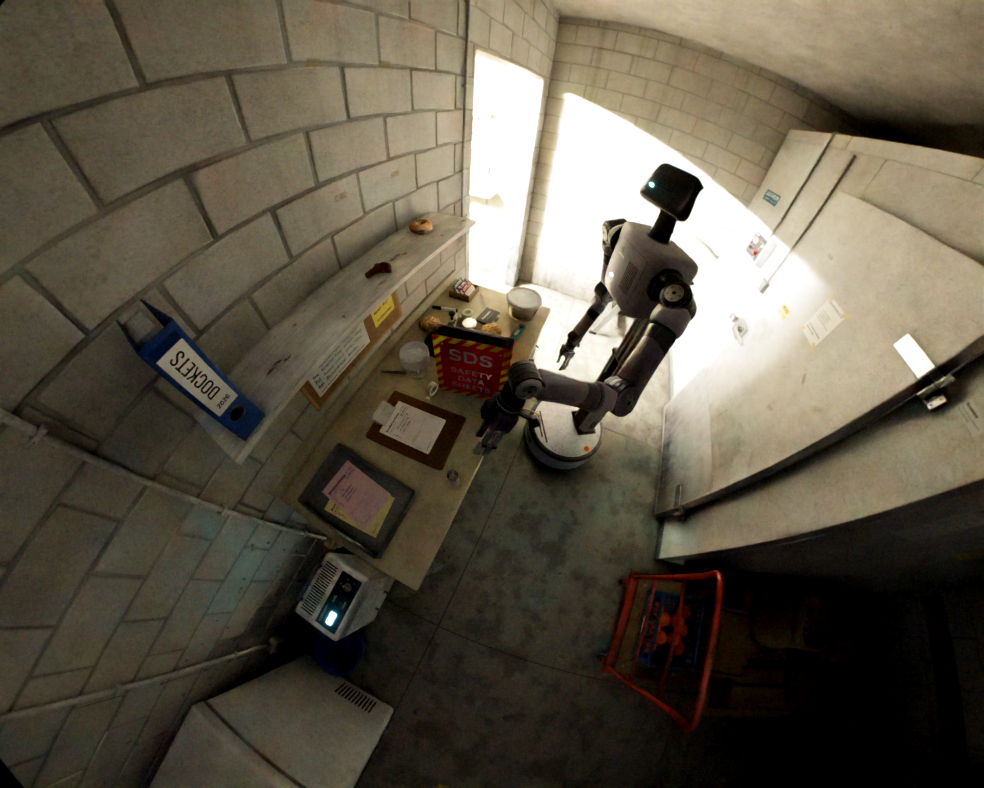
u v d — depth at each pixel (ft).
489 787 2.141
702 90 3.612
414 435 3.182
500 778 2.258
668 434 6.376
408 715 2.889
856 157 1.737
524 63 3.482
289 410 2.475
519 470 6.024
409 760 2.353
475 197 8.350
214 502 1.725
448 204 3.832
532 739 2.742
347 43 1.179
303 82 1.138
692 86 3.648
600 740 2.672
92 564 0.685
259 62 0.821
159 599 1.132
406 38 1.535
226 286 1.435
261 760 0.983
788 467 2.621
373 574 3.451
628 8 2.489
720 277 6.157
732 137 4.054
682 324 2.095
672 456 5.749
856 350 1.790
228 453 1.306
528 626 4.100
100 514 0.781
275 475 2.473
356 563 3.524
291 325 1.990
